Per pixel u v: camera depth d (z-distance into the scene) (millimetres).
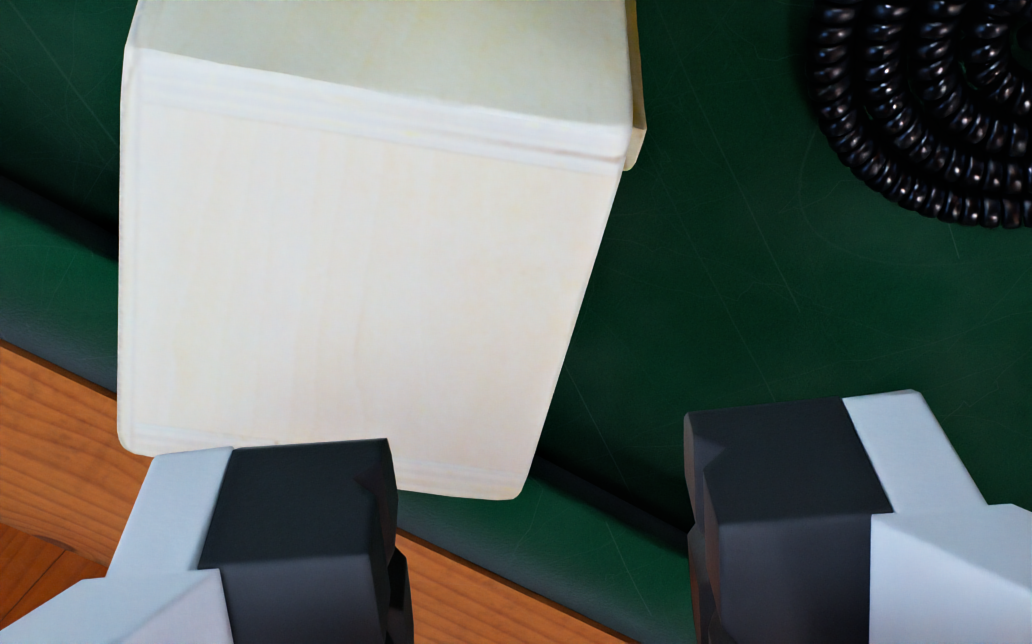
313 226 213
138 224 213
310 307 224
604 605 549
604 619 554
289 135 202
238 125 201
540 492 515
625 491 572
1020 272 494
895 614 84
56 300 451
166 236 215
